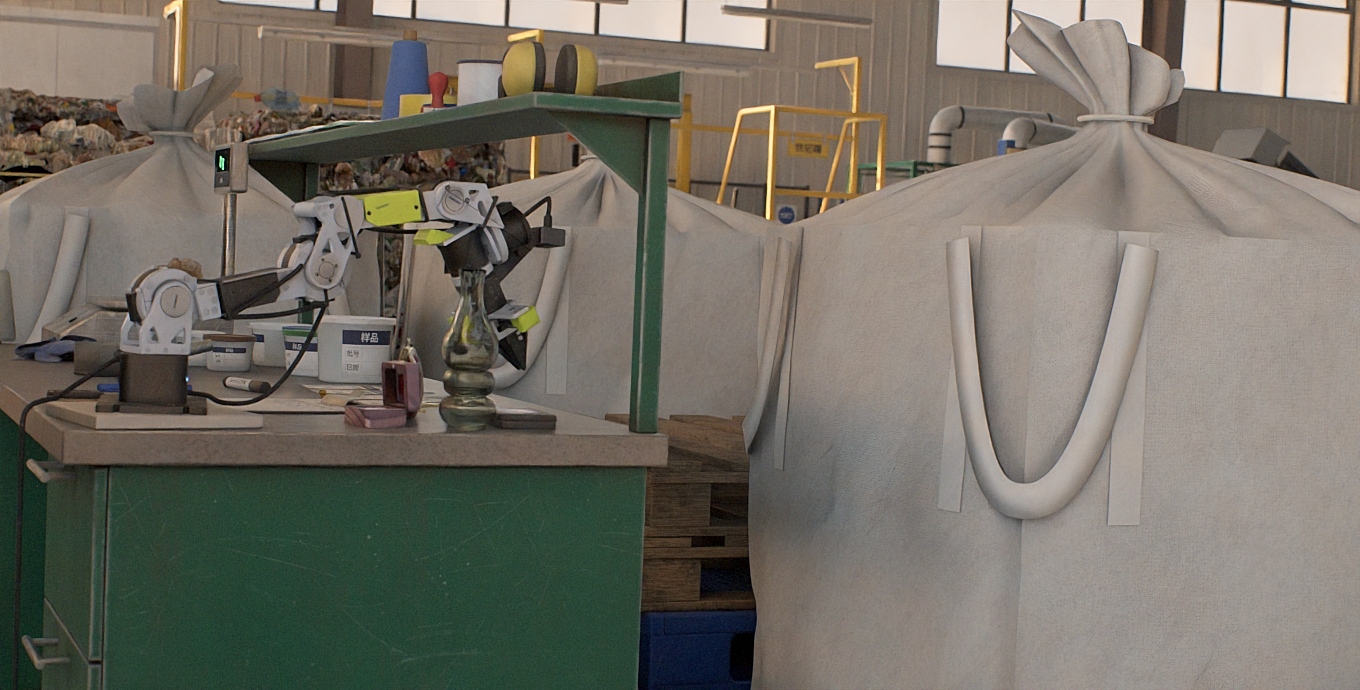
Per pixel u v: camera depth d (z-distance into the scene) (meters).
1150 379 2.886
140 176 4.764
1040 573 2.866
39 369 3.401
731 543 3.843
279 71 20.193
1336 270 3.009
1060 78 3.441
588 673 2.620
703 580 4.233
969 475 2.944
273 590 2.457
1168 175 3.143
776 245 3.599
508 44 14.771
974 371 2.912
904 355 3.100
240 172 4.020
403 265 5.644
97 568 2.378
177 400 2.458
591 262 5.057
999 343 2.906
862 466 3.200
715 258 5.187
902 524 3.100
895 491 3.121
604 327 5.073
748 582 4.218
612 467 2.618
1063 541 2.861
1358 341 3.027
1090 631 2.882
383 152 3.808
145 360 2.446
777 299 3.491
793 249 3.530
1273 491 2.960
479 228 2.682
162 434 2.377
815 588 3.341
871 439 3.180
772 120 10.483
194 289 2.479
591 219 5.140
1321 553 2.990
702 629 3.809
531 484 2.577
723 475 3.820
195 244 4.682
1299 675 2.982
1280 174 3.261
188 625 2.420
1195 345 2.909
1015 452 2.870
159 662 2.409
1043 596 2.869
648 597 3.796
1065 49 3.381
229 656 2.441
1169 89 3.404
